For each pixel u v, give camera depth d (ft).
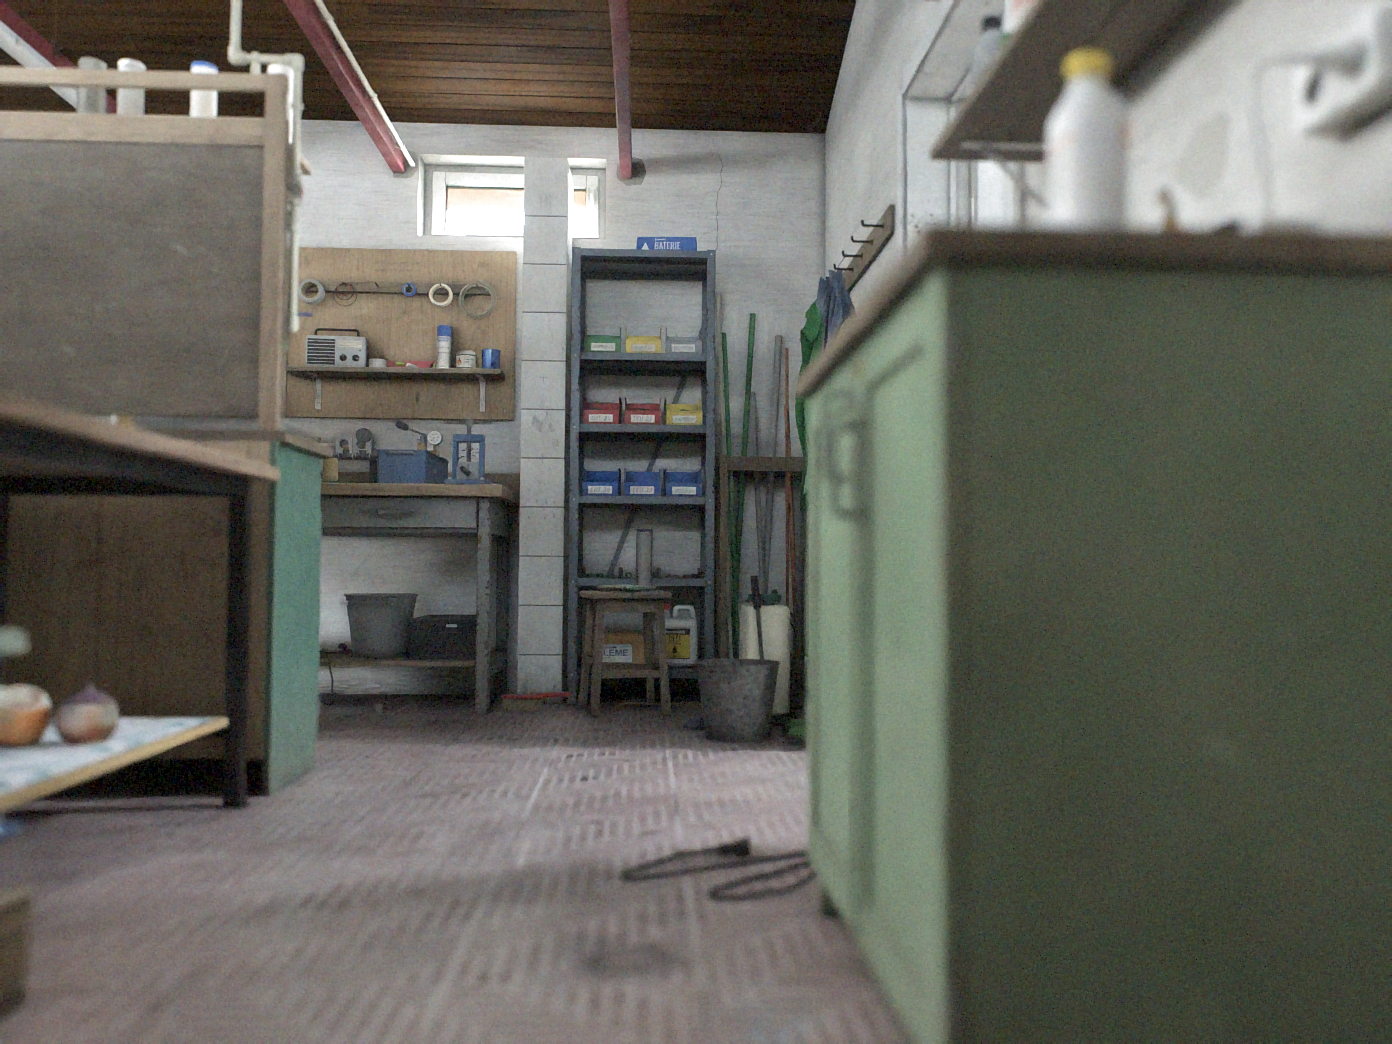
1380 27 3.818
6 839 7.402
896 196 11.841
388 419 16.121
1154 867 3.308
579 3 14.201
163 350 9.036
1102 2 5.319
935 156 7.314
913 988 3.615
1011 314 3.353
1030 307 3.357
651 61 15.179
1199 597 3.348
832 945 5.417
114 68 15.214
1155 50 5.831
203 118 9.128
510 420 16.213
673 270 16.192
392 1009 4.601
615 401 16.305
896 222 11.831
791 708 14.607
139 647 8.837
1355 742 3.356
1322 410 3.392
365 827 7.805
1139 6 5.355
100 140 9.077
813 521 5.816
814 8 14.317
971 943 3.271
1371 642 3.371
